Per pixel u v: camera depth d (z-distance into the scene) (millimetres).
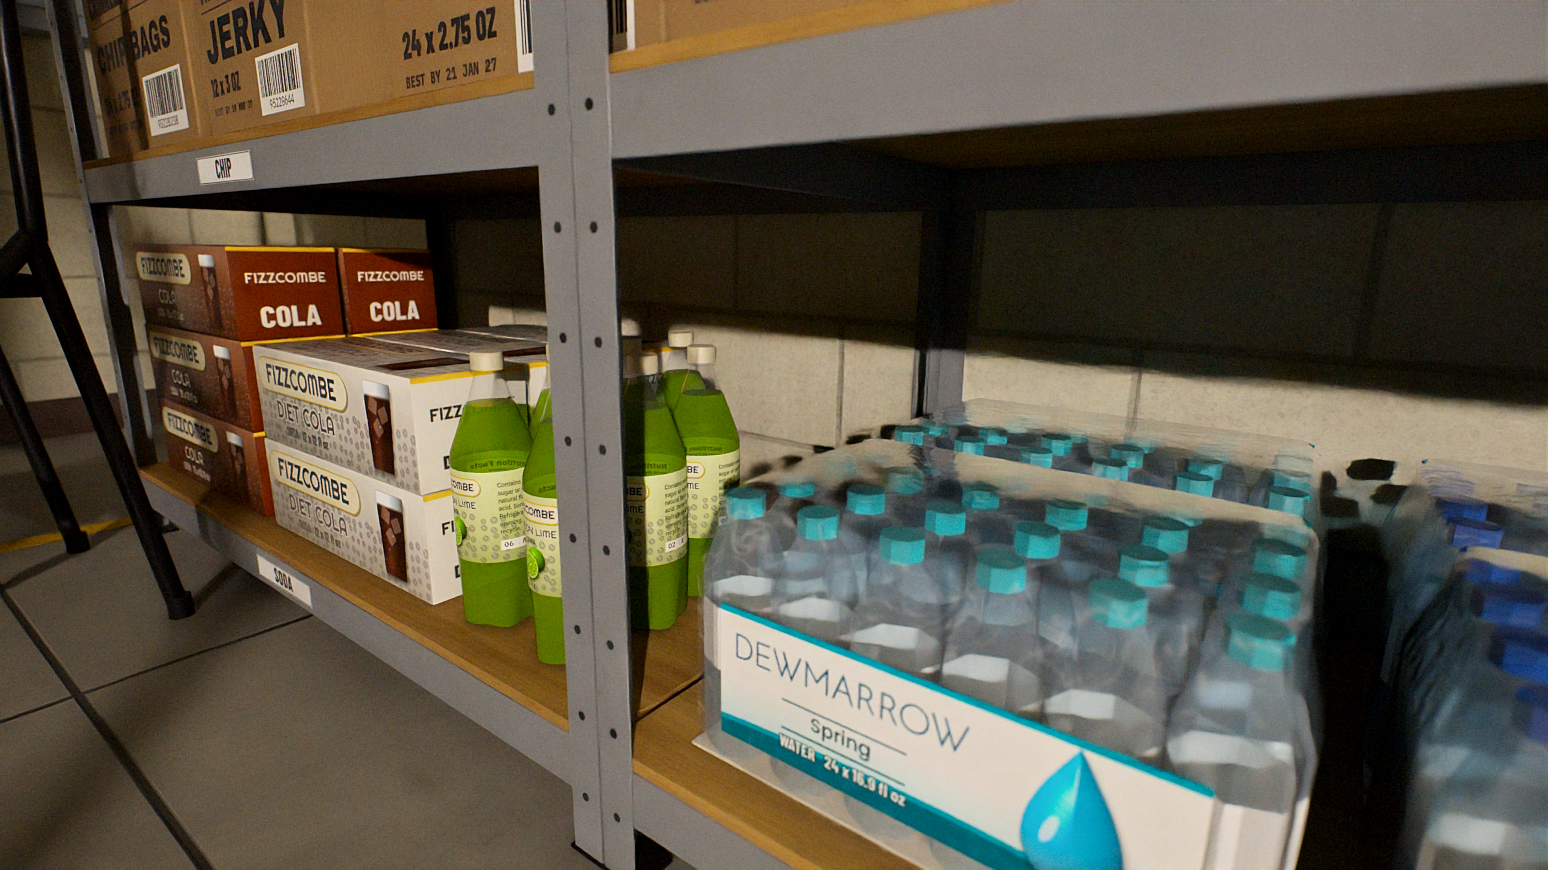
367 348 956
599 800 603
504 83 523
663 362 1029
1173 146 714
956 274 971
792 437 1185
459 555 750
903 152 790
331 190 1472
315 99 742
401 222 1768
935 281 956
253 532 1004
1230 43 273
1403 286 715
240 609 1042
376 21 773
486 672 684
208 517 1090
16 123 820
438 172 588
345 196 1494
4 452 1785
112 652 927
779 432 1199
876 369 1073
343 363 835
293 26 740
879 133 361
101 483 1570
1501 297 676
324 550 949
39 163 1834
